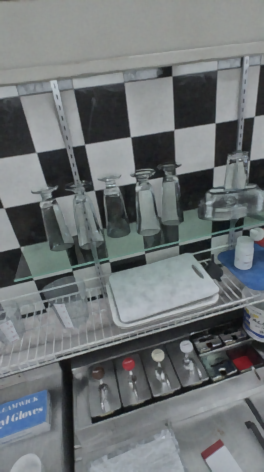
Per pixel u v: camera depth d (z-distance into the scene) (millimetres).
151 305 796
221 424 928
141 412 916
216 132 814
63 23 394
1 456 853
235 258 944
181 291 828
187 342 970
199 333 1113
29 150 706
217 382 957
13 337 752
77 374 1057
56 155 729
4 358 1007
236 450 856
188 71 712
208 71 726
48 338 1035
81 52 416
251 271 925
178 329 1160
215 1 429
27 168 726
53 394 1020
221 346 1058
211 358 1023
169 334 1142
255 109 812
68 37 403
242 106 785
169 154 809
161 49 442
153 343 1110
